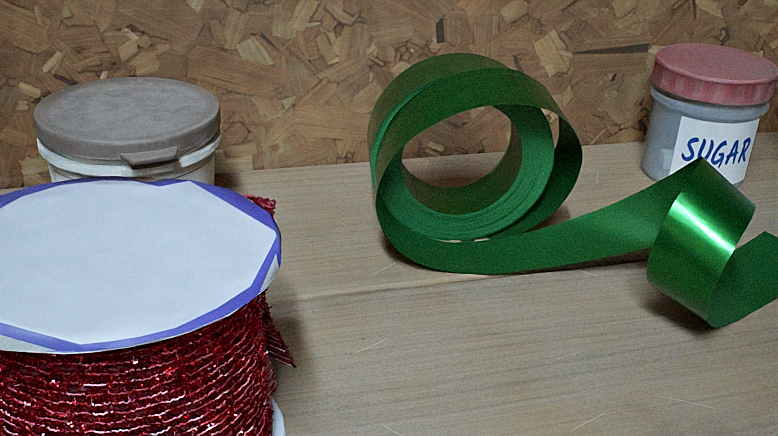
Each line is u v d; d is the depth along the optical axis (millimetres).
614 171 709
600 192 674
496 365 480
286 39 646
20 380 332
